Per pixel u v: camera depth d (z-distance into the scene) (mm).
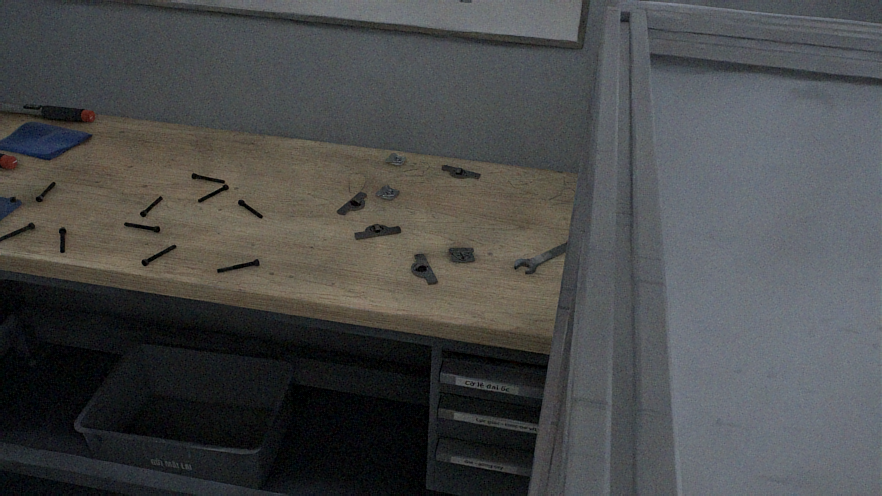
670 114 626
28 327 2380
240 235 1513
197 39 1805
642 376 231
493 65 1705
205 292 1383
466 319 1322
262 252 1466
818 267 672
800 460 801
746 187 646
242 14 1749
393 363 2188
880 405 740
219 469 1962
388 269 1437
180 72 1861
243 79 1839
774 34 543
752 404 768
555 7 1594
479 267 1455
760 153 628
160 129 1897
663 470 201
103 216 1550
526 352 1360
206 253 1456
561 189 1727
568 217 1625
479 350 1377
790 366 737
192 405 2281
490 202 1664
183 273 1399
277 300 1361
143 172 1710
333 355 2205
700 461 826
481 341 1325
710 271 696
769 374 745
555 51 1662
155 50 1841
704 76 603
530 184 1741
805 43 542
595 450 206
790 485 823
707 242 680
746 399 766
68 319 2288
